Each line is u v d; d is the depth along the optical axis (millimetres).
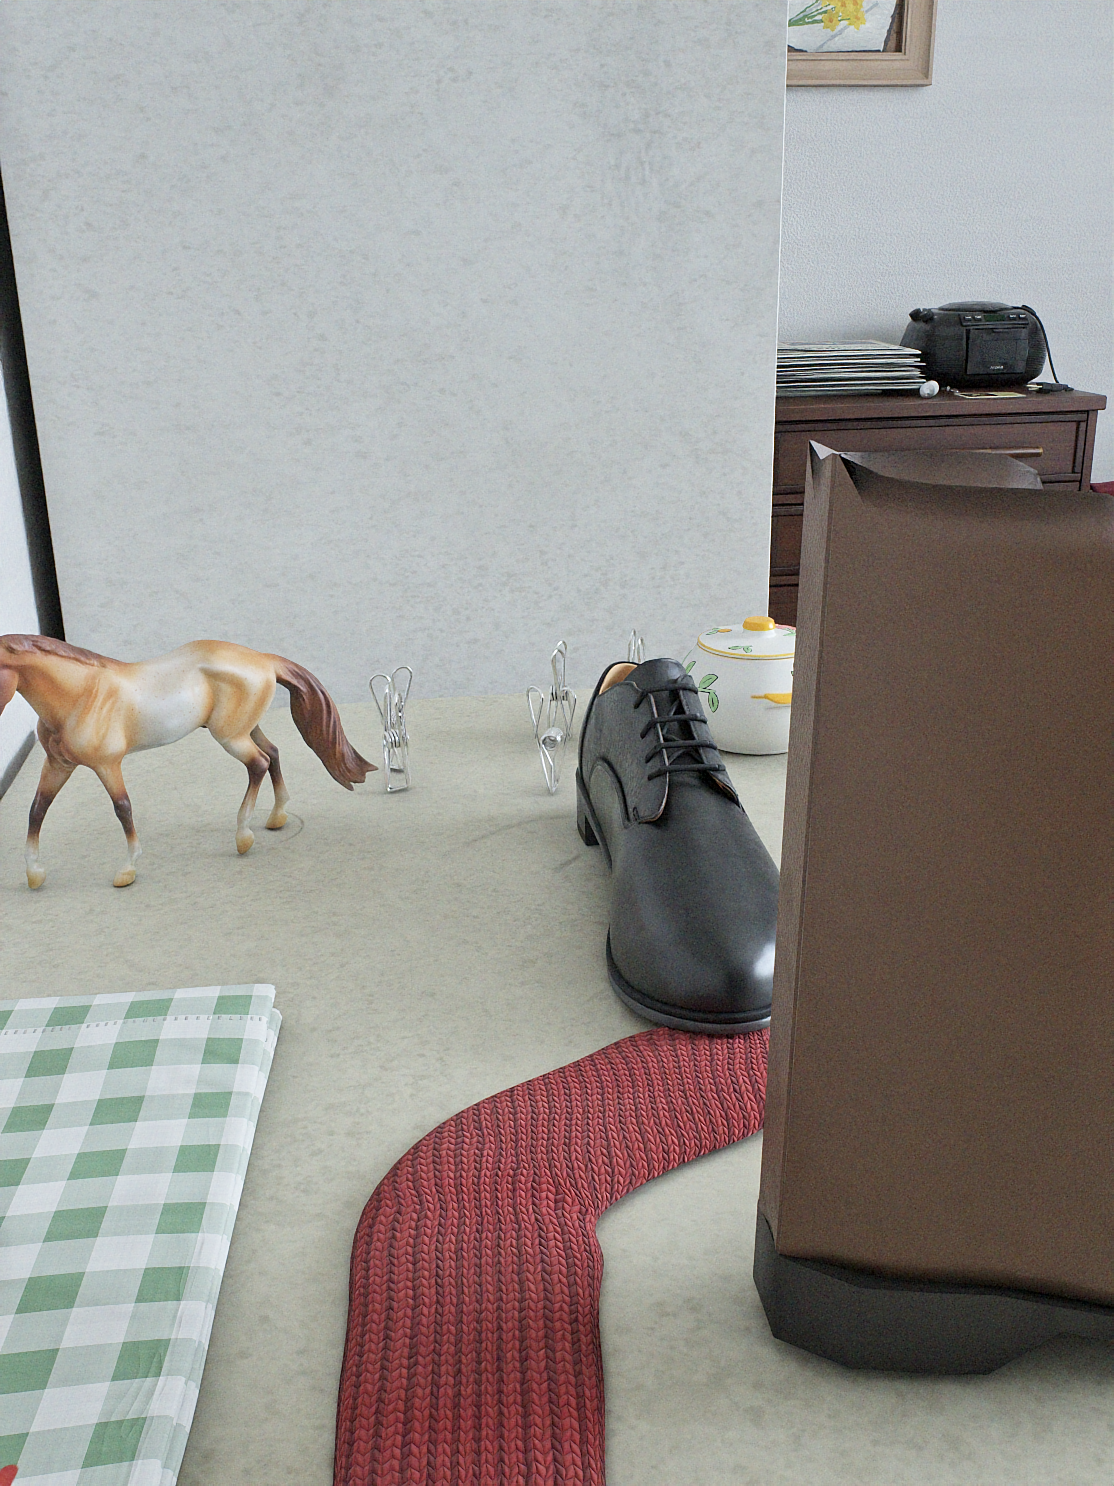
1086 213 2770
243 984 689
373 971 700
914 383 2507
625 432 1136
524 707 1093
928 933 389
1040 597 355
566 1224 505
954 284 2778
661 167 1074
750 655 957
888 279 2756
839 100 2634
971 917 386
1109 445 2936
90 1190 513
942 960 391
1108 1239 424
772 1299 454
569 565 1166
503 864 818
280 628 1148
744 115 1070
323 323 1075
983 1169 414
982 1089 405
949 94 2659
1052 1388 440
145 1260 477
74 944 732
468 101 1039
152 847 849
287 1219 522
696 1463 415
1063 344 2850
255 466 1103
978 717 366
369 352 1087
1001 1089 405
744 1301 478
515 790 928
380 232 1060
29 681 738
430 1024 651
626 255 1091
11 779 1009
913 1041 401
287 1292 486
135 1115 557
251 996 633
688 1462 415
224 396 1082
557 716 1071
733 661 962
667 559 1176
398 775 958
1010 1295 430
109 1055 590
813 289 2741
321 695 838
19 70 990
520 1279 476
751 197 1091
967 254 2763
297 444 1102
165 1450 402
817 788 388
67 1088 574
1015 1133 410
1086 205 2765
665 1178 541
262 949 723
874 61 2599
